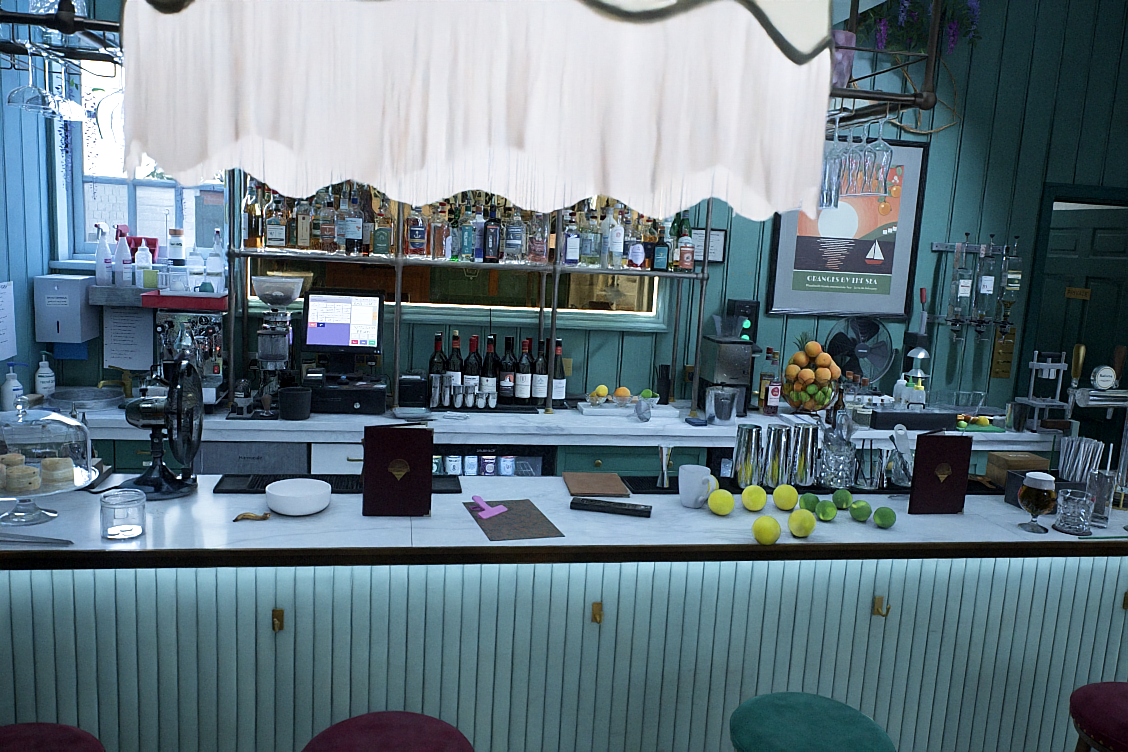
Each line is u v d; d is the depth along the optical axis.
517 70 0.618
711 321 4.581
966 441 2.467
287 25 0.628
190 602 1.993
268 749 2.081
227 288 3.970
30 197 3.753
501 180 1.304
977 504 2.608
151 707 2.017
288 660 2.055
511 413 4.024
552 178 1.297
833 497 2.479
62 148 4.001
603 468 3.923
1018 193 4.766
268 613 2.028
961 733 2.418
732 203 1.138
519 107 0.621
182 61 0.680
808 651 2.294
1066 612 2.413
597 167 0.642
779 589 2.249
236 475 2.452
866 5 3.796
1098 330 5.640
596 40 0.626
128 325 4.077
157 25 0.699
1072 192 4.796
